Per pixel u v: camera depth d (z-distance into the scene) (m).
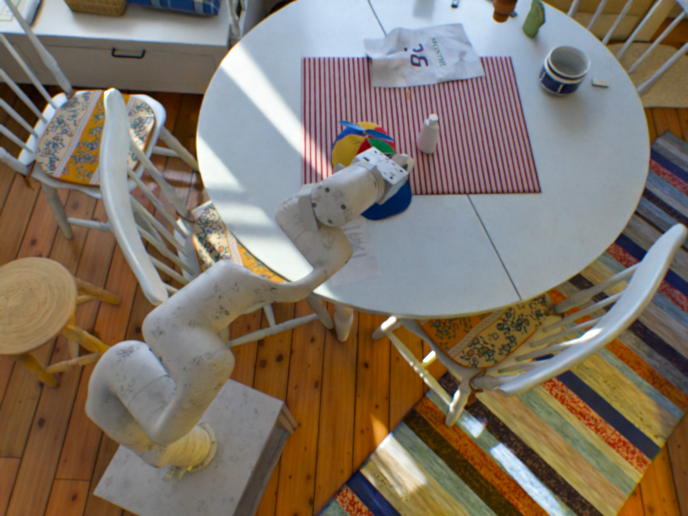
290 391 1.878
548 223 1.351
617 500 1.762
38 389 1.848
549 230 1.342
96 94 1.826
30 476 1.730
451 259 1.297
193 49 2.012
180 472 1.205
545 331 1.529
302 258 1.283
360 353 1.946
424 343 1.972
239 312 0.751
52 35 1.941
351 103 1.491
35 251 2.069
